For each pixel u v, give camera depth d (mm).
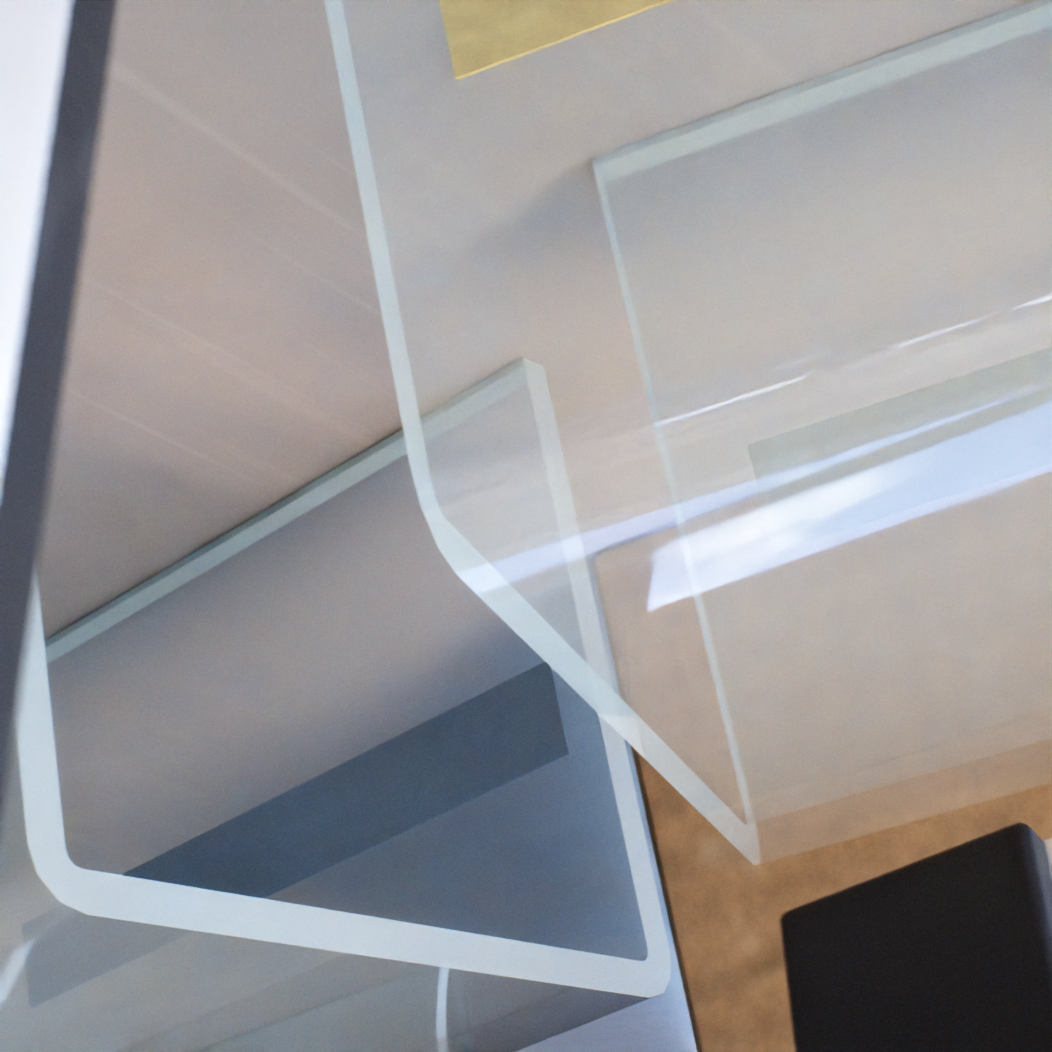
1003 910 88
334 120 304
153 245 321
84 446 365
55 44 52
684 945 399
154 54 286
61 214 50
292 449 378
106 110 294
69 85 53
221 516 394
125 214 314
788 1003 387
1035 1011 85
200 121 299
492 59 200
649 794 411
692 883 402
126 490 380
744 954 393
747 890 397
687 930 400
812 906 94
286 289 336
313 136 306
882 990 90
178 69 289
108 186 307
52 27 52
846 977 91
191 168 307
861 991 90
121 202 311
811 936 93
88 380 349
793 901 392
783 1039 386
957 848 91
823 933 93
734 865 399
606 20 197
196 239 322
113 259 322
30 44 51
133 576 407
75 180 51
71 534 390
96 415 358
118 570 404
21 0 52
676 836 406
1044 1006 85
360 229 326
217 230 321
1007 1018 86
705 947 397
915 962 89
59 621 417
